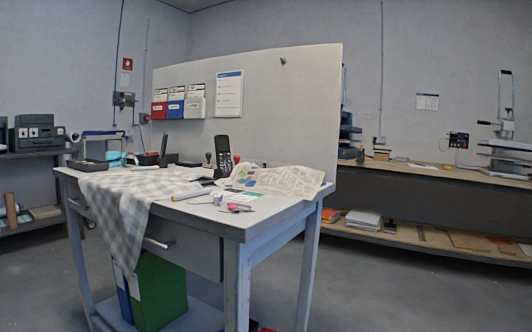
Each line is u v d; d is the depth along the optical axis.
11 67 1.779
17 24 1.714
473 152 2.071
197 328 1.043
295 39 2.830
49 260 1.667
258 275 1.833
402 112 2.377
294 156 0.950
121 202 0.601
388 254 2.185
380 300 1.520
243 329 0.541
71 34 2.234
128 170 0.948
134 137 3.179
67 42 2.219
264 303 1.507
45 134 1.810
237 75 1.026
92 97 2.607
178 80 1.199
